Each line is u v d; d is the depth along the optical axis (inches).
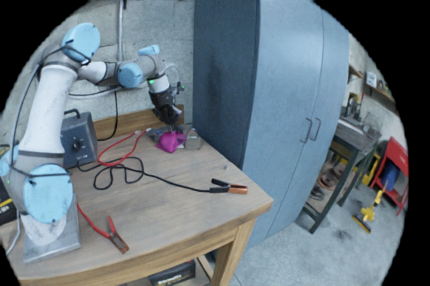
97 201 16.69
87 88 23.71
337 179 66.54
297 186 39.57
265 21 13.60
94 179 19.23
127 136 29.69
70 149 19.42
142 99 29.87
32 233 9.84
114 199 17.09
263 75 17.96
